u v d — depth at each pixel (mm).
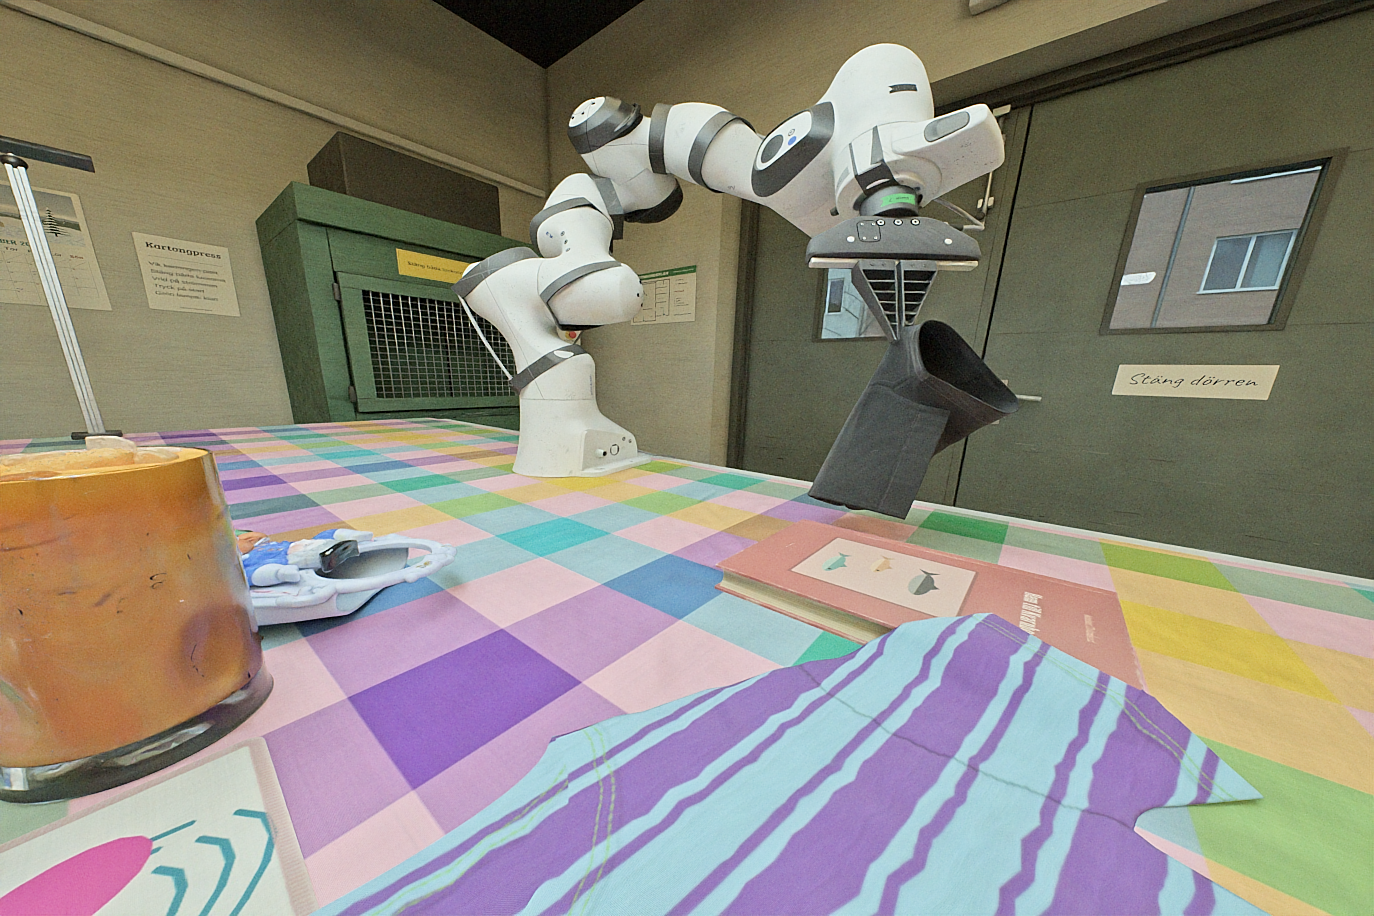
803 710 201
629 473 679
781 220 1872
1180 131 1161
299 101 1641
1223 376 1187
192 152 1491
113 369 1451
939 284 1557
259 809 151
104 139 1357
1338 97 1009
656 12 1851
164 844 139
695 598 304
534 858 138
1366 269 1025
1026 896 131
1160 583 346
